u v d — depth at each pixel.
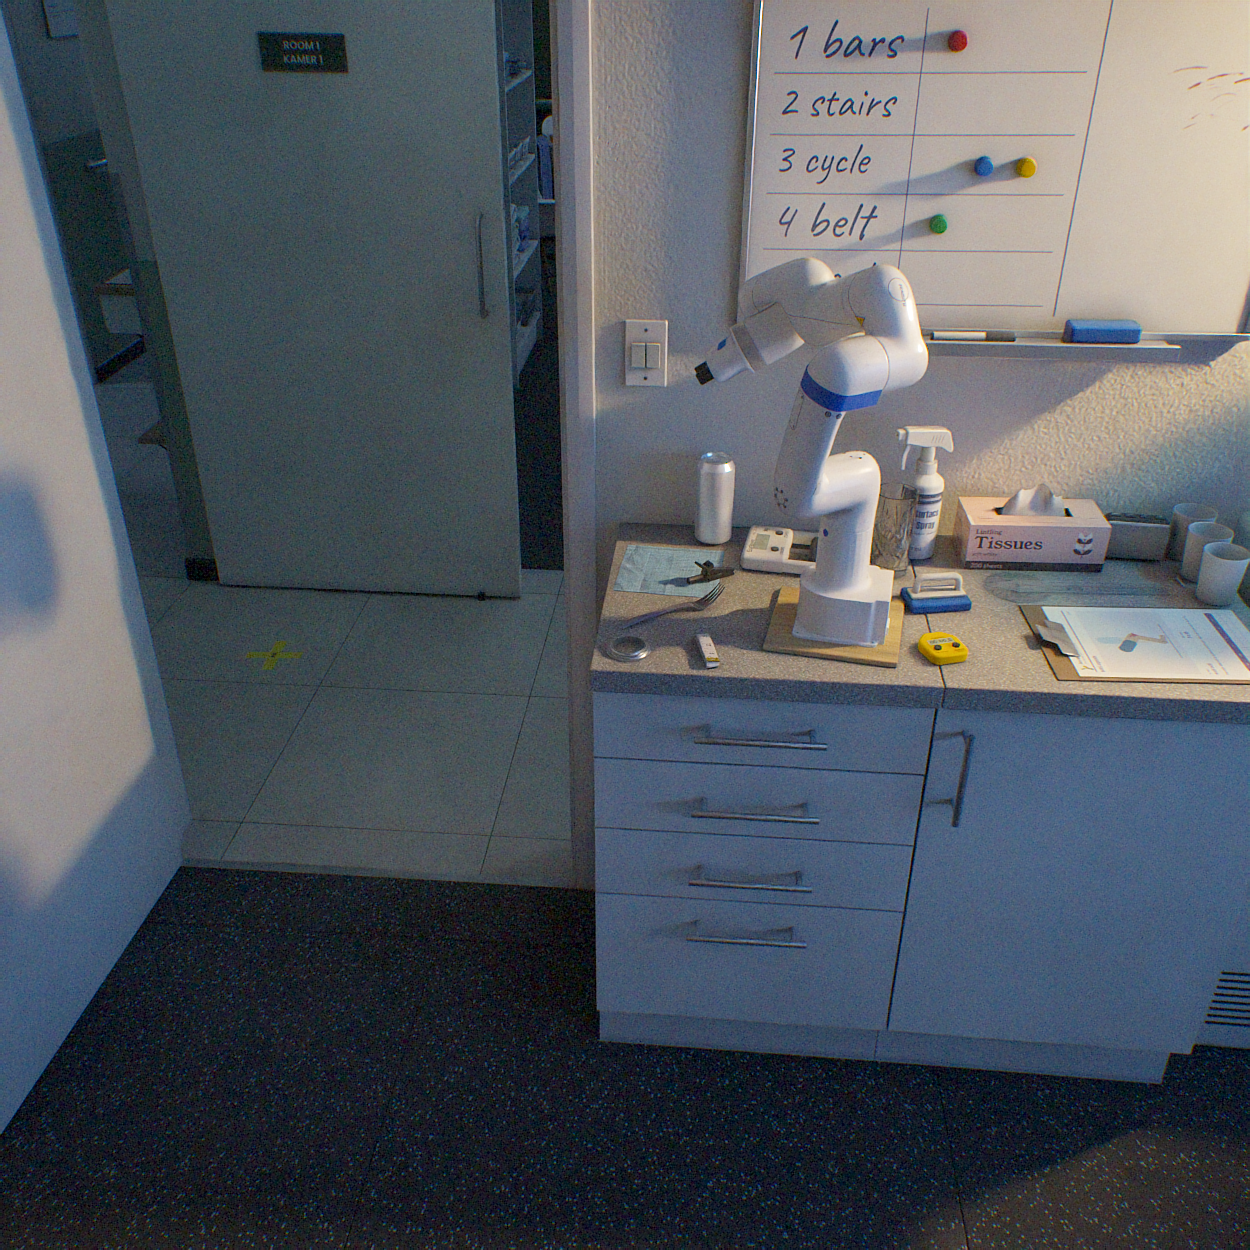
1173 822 1.866
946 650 1.799
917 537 2.073
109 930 2.438
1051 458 2.100
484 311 3.317
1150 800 1.849
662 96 1.861
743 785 1.900
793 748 1.803
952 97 1.818
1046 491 2.047
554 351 6.105
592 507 2.202
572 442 2.144
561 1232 1.977
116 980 2.443
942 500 2.155
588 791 2.533
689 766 1.890
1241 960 2.178
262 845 2.799
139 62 3.122
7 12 4.857
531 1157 2.094
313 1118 2.162
